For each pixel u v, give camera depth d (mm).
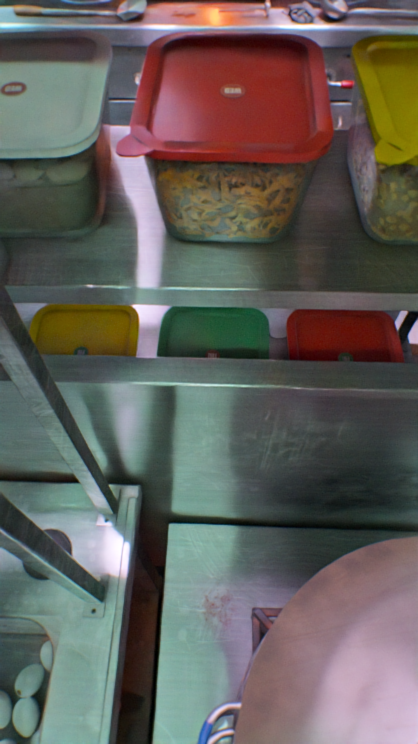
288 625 544
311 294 504
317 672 481
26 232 549
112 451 738
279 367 569
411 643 474
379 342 859
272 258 524
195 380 561
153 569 1240
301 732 455
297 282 506
